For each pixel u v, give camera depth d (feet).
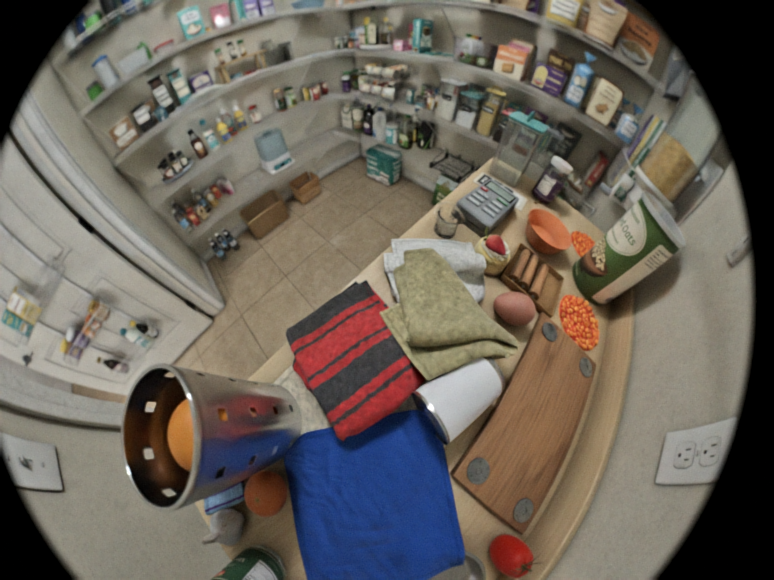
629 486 0.331
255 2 1.960
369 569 0.604
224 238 5.483
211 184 4.296
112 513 0.347
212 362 4.064
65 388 3.109
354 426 0.788
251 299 4.760
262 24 2.519
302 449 0.866
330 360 0.963
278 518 0.722
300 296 4.731
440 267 1.095
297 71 3.877
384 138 5.285
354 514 0.728
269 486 0.688
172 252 3.426
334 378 0.911
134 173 2.684
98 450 0.496
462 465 0.777
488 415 0.905
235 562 0.482
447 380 0.787
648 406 0.458
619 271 0.837
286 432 0.757
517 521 0.608
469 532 0.655
